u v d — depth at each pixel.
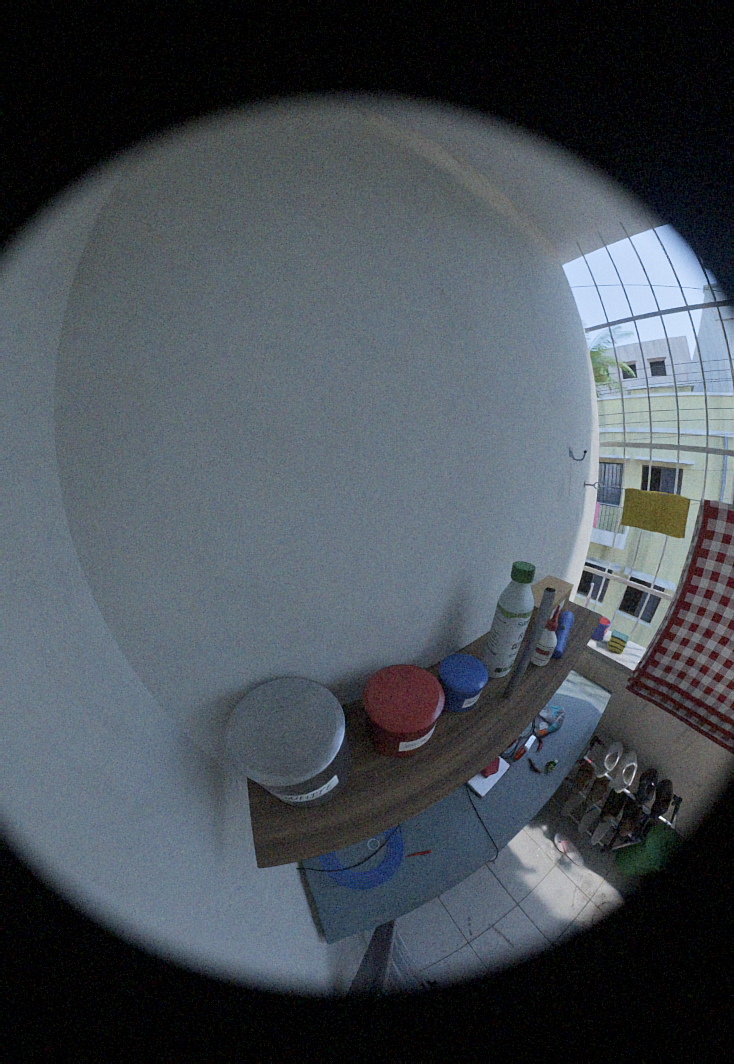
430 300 0.191
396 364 0.205
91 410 0.108
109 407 0.116
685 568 0.213
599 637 0.611
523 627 0.261
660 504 0.279
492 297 0.220
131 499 0.148
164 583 0.178
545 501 0.401
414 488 0.253
